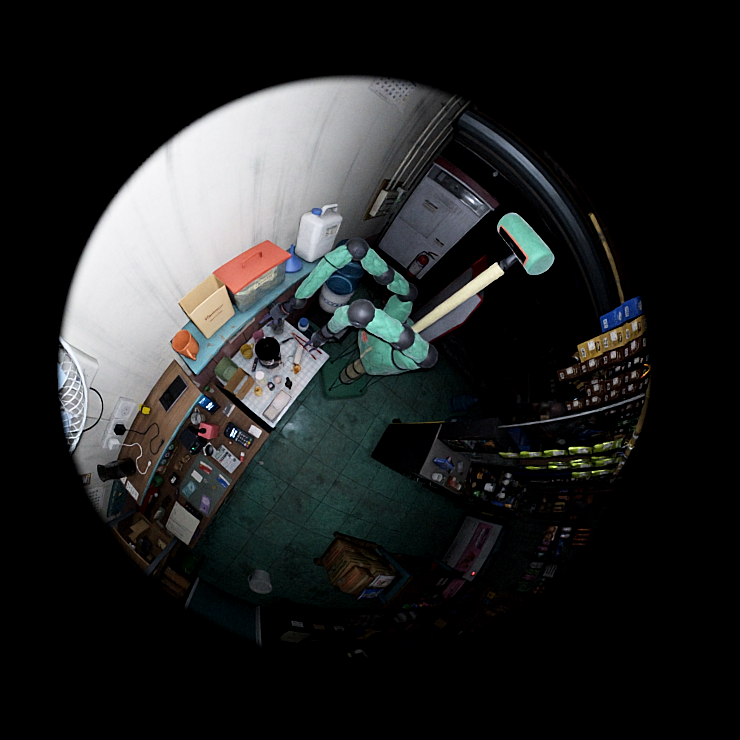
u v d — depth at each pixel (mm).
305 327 1453
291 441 1646
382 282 728
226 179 201
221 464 767
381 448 1788
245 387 883
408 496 1900
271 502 1365
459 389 2766
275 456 1541
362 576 823
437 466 1151
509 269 6037
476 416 2789
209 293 443
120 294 148
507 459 991
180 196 138
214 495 689
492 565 1085
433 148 561
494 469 2287
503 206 3802
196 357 466
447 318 1663
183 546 640
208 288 423
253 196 326
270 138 157
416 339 642
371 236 1538
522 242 267
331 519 1511
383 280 714
